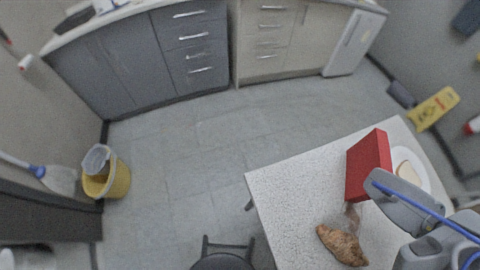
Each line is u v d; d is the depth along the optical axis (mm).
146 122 1343
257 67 1317
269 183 353
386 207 134
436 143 1232
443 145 1159
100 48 740
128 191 1042
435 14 802
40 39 537
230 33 1142
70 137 805
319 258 269
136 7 627
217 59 1147
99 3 544
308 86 1570
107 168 900
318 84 1594
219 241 903
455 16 599
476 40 526
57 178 568
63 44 595
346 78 1684
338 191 338
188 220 963
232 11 933
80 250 790
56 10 624
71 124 831
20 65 397
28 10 403
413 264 79
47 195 528
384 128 430
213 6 785
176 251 863
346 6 901
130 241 871
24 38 422
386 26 1464
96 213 891
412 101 1347
